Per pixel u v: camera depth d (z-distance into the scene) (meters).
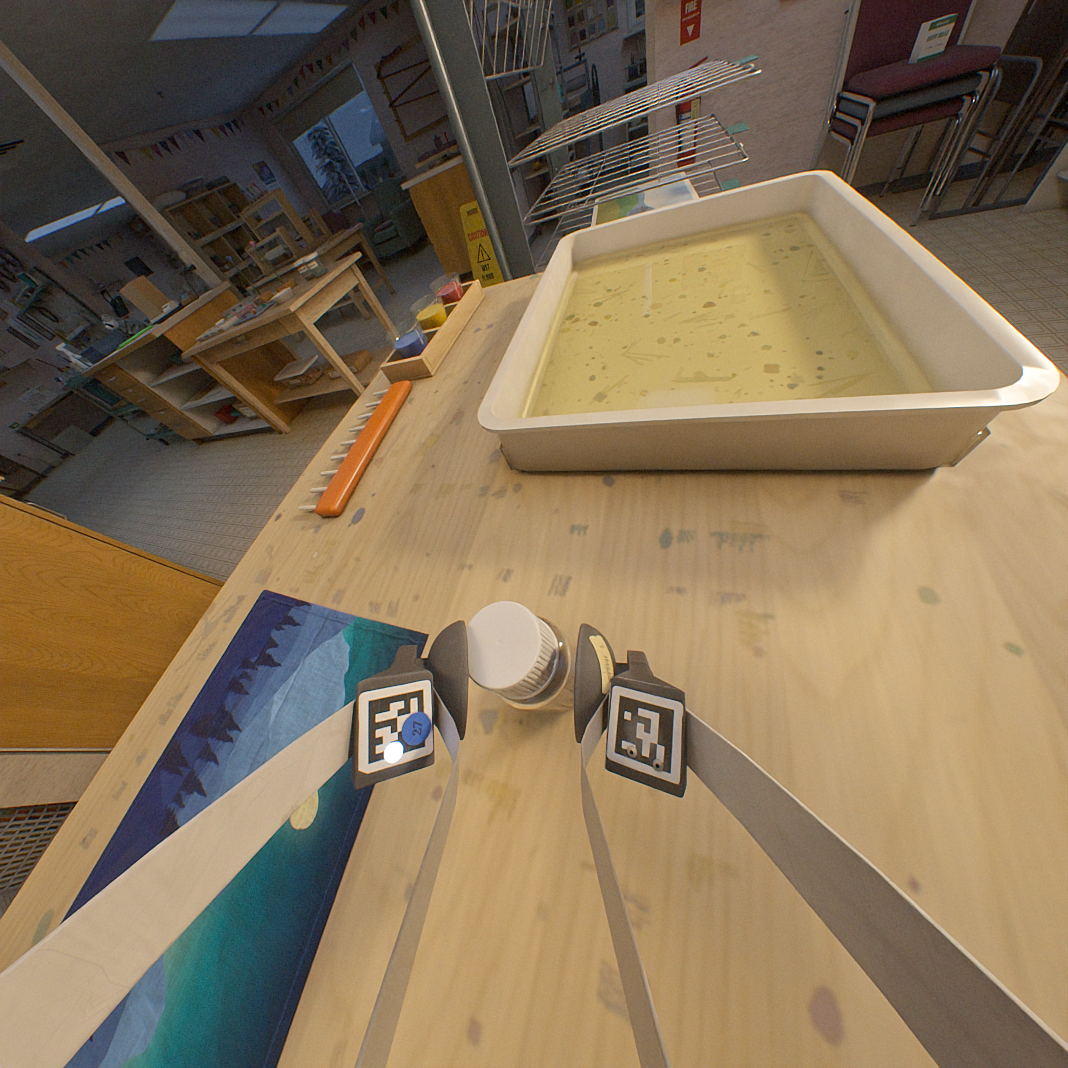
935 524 0.160
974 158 1.544
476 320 0.507
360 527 0.308
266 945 0.146
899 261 0.208
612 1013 0.106
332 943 0.141
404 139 4.209
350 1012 0.125
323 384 2.117
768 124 1.670
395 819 0.164
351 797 0.175
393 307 3.416
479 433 0.332
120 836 0.202
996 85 1.112
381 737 0.074
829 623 0.153
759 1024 0.095
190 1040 0.132
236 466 2.377
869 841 0.110
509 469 0.288
